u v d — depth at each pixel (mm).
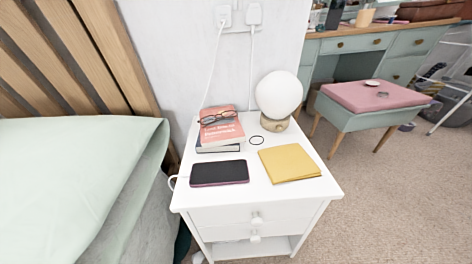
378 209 871
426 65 1515
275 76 451
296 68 585
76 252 234
